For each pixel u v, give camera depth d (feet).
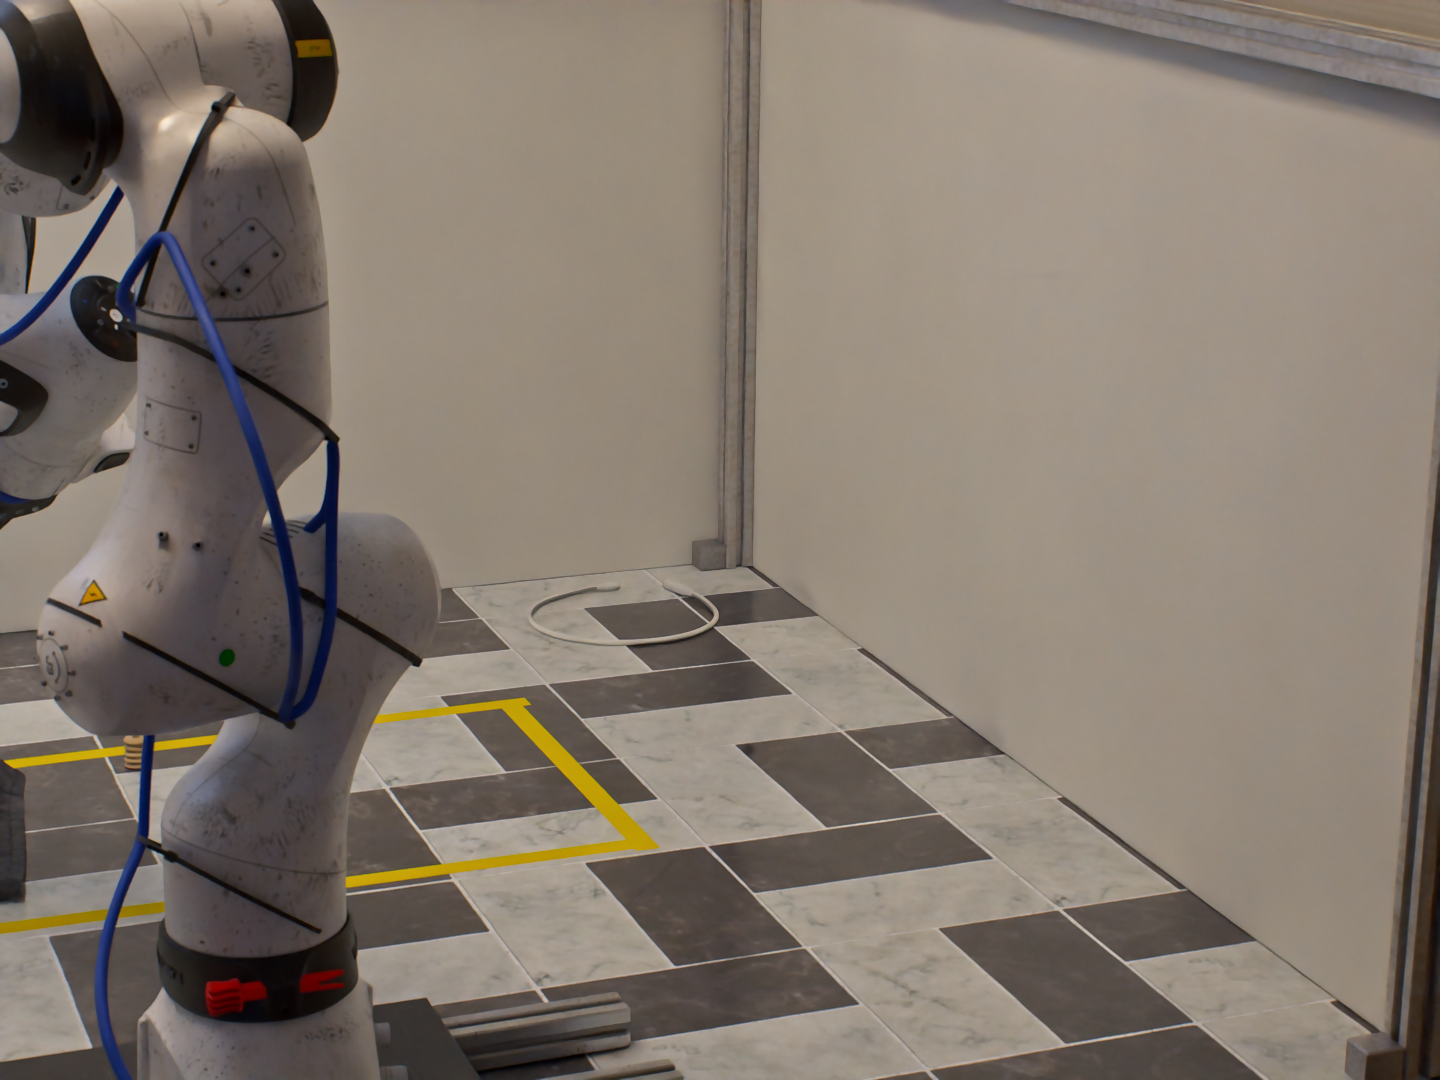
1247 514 7.032
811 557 9.679
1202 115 7.061
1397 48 6.104
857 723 8.656
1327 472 6.683
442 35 9.383
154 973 6.913
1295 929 6.998
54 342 6.457
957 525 8.585
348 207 9.422
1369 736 6.619
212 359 5.284
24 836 7.691
